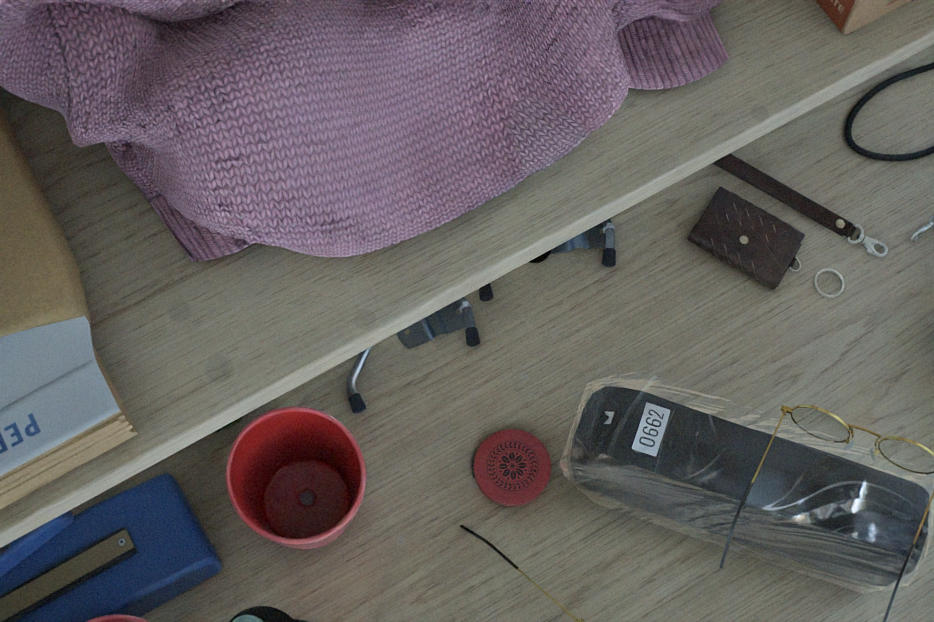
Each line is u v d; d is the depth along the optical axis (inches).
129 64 22.06
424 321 45.24
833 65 27.30
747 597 42.10
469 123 25.57
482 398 44.40
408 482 43.32
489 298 45.33
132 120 22.02
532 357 44.95
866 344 45.31
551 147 25.58
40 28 22.25
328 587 42.02
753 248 45.92
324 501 42.71
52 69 22.28
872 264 46.42
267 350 24.81
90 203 25.86
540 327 45.35
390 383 44.54
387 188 24.46
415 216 24.83
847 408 44.46
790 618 41.86
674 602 42.01
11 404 22.49
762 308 45.73
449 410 44.23
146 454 24.07
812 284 46.09
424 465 43.53
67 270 23.50
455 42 24.69
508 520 42.91
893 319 45.67
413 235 24.90
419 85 24.75
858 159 47.94
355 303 25.18
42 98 23.01
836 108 48.71
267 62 22.19
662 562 42.48
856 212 47.15
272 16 22.69
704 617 41.85
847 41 27.53
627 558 42.52
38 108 26.63
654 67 26.70
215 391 24.50
